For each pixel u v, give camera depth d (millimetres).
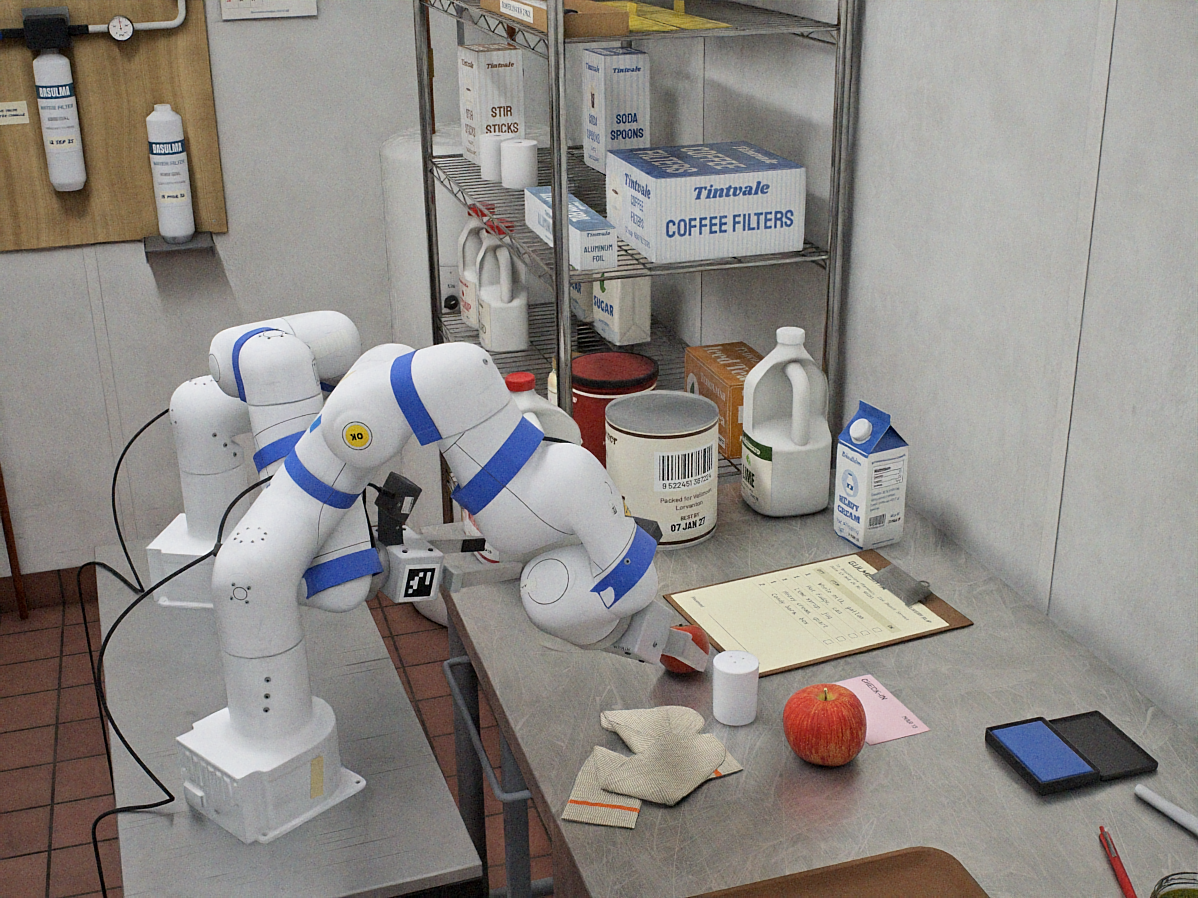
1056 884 1347
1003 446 1880
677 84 2857
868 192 2149
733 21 2191
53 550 3726
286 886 1321
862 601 1857
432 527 2087
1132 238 1575
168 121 3314
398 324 3421
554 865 1503
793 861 1385
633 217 2254
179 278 3576
